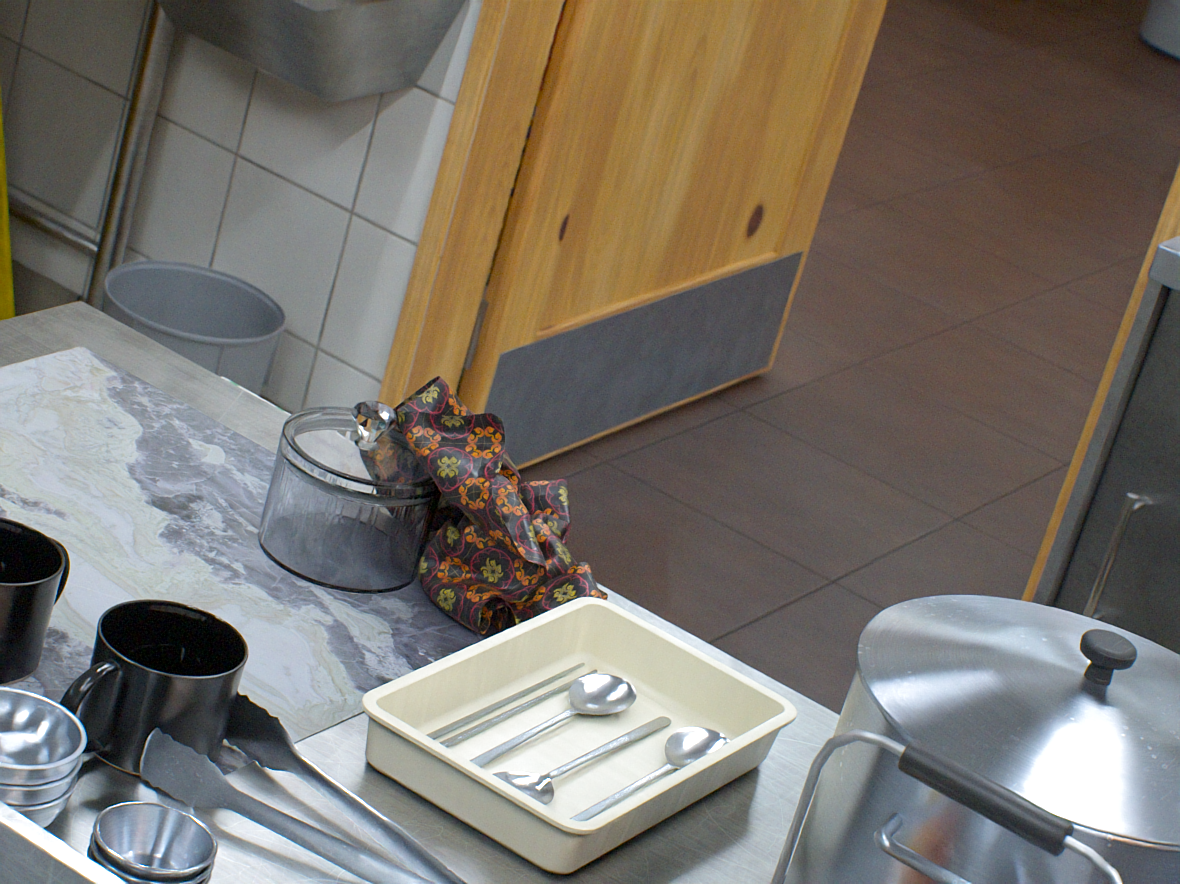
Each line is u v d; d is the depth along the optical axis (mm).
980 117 6943
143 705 1930
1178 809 1758
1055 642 1879
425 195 4162
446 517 2314
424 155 4150
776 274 5063
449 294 4227
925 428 5195
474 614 2212
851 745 1831
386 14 3926
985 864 1756
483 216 4211
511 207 4300
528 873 1971
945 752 1758
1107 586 3292
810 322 5501
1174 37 7840
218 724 1961
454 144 4106
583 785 2082
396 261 4209
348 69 3957
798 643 4351
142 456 2353
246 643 1980
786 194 4986
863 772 1813
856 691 1841
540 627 2181
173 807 1932
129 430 2387
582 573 2273
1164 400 3215
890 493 4911
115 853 1786
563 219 4371
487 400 4413
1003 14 7826
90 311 2570
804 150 4971
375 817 1945
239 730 2004
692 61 4512
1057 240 6293
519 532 2219
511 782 2051
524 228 4296
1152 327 3202
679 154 4606
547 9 4114
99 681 1944
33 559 2045
